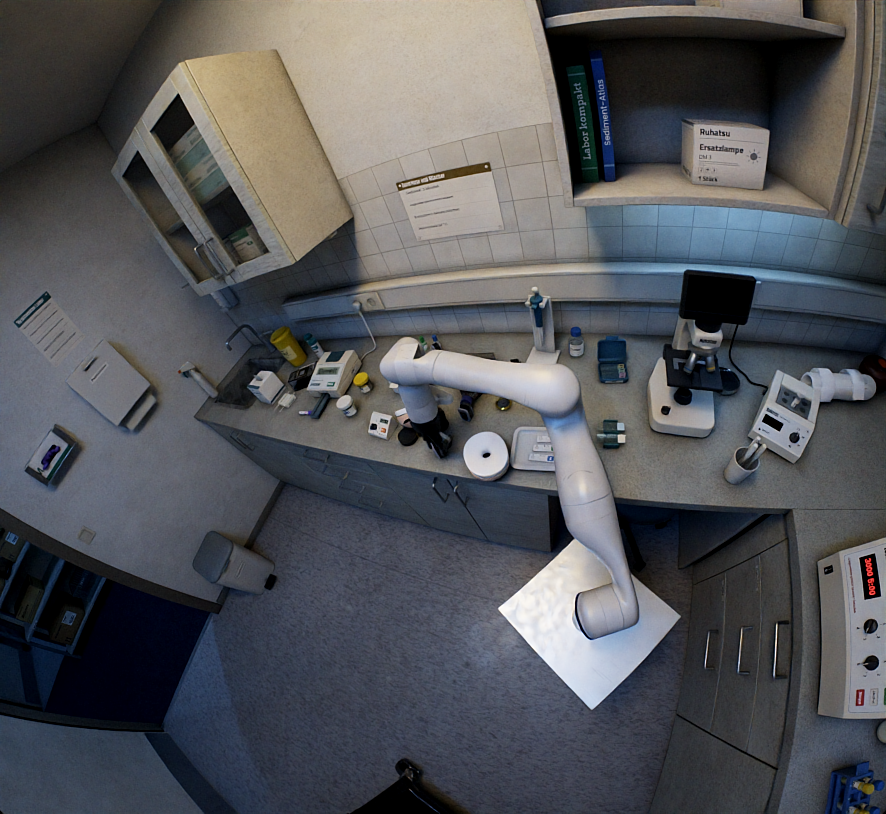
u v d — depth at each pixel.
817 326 0.653
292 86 0.647
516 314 1.122
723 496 0.586
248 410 1.411
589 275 0.851
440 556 1.581
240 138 0.568
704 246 0.683
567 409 0.489
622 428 0.784
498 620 1.284
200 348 1.598
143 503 1.285
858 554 0.285
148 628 1.609
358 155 0.813
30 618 1.155
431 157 0.765
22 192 0.569
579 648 0.626
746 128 0.315
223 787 0.805
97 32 0.306
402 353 0.629
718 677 0.576
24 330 0.724
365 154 0.806
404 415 0.928
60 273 0.838
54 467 0.836
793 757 0.175
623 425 0.788
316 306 1.344
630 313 0.949
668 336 0.950
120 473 1.181
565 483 0.503
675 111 0.465
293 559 1.789
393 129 0.726
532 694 1.015
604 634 0.430
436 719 1.029
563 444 0.540
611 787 0.634
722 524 0.827
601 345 0.928
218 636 1.505
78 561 0.906
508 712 0.986
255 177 0.637
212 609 1.580
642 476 0.697
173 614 1.667
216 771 0.875
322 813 0.733
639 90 0.464
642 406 0.821
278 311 1.548
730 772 0.300
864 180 0.198
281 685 1.248
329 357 1.305
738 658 0.491
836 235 0.450
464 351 1.204
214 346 1.681
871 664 0.154
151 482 1.338
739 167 0.373
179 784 0.678
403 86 0.620
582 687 0.558
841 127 0.188
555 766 0.768
